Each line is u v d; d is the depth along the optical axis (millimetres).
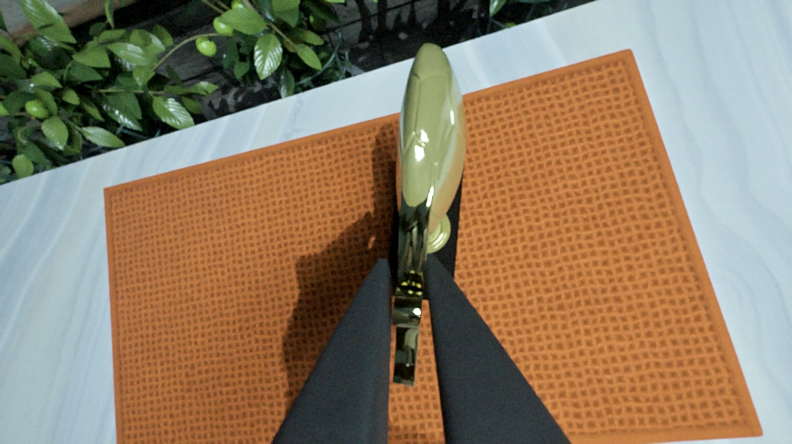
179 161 301
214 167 290
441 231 207
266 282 268
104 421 285
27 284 318
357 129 268
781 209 209
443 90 81
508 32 255
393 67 271
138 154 310
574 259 226
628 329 215
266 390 258
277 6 325
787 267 205
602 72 236
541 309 226
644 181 223
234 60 393
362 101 272
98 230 309
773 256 207
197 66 799
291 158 276
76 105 435
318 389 69
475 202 243
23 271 321
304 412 64
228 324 270
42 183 329
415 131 78
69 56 422
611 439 210
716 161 219
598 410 213
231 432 259
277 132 284
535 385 222
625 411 210
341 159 267
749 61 222
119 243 300
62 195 322
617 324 217
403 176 84
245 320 268
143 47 366
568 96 239
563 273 226
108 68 413
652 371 210
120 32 444
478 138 248
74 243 313
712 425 201
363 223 258
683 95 227
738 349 205
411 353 116
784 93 216
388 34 842
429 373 236
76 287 307
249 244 275
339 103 276
